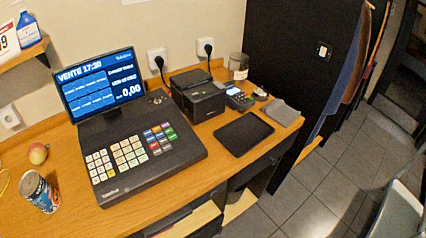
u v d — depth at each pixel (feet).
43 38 1.399
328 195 4.513
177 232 2.543
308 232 3.773
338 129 6.477
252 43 3.261
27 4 1.139
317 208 4.249
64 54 1.776
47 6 1.329
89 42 1.906
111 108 1.675
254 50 3.294
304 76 2.632
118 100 1.691
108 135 1.697
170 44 2.631
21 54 1.100
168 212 1.490
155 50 2.430
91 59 1.432
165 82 2.918
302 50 2.478
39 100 1.819
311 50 2.353
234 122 2.246
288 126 2.236
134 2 1.955
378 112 7.592
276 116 2.326
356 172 5.021
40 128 1.952
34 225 1.082
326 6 1.874
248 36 3.266
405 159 5.178
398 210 3.060
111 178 1.449
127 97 1.736
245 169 1.987
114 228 1.257
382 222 2.957
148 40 2.388
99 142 1.632
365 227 3.572
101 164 1.502
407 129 6.334
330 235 3.621
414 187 4.107
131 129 1.787
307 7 2.101
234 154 1.846
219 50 3.264
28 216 1.126
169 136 1.798
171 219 1.552
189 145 1.791
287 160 3.650
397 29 5.294
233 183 2.060
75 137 1.985
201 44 2.781
